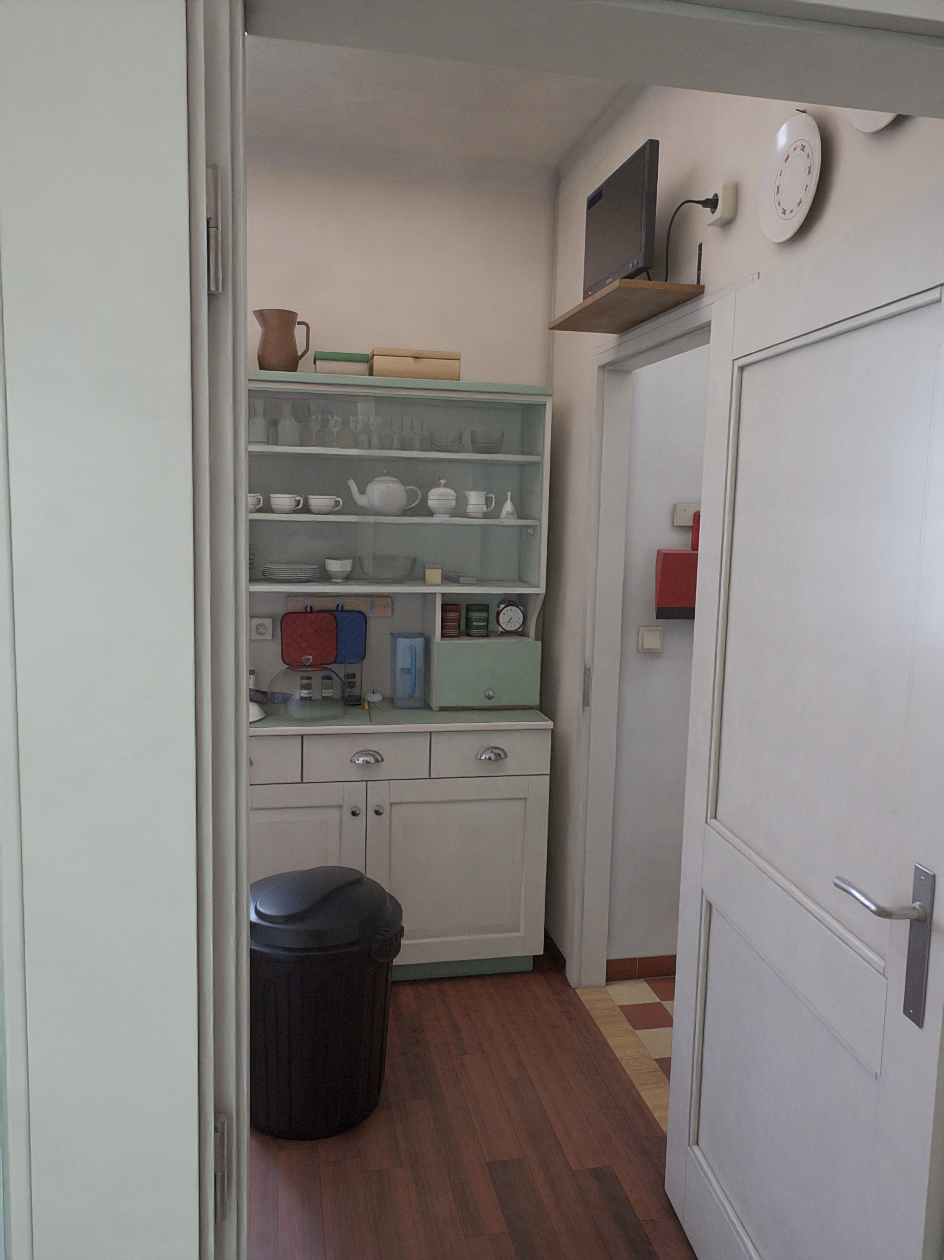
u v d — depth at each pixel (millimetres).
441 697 3185
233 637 792
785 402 1691
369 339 3261
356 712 3155
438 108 2797
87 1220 740
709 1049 2012
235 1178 853
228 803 808
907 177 1512
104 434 672
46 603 675
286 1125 2366
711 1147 1999
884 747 1378
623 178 2347
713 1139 1989
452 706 3227
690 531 3076
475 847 3114
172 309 673
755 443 1810
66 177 645
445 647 3166
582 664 3053
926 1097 1251
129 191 657
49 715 685
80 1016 718
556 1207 2175
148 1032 734
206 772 747
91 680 690
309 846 3001
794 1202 1641
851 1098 1462
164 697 705
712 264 2169
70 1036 718
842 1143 1487
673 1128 2173
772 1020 1724
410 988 3133
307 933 2300
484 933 3166
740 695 1868
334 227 3193
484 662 3200
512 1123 2464
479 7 823
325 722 3001
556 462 3339
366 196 3201
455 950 3145
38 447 661
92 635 686
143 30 647
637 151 2261
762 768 1770
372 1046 2430
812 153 1748
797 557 1642
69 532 674
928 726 1249
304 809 2989
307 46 2442
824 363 1557
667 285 2189
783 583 1692
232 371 771
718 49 887
